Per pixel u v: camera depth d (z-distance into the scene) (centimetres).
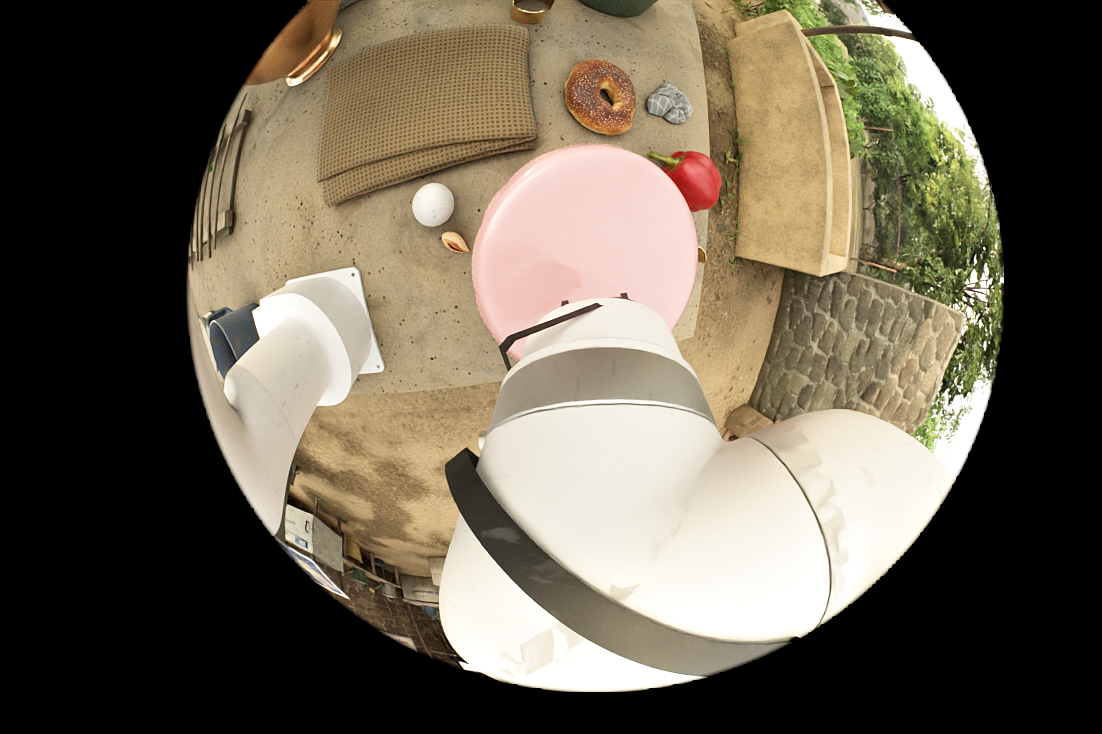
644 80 27.6
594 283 19.0
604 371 6.1
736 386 228.7
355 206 17.9
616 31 23.4
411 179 20.2
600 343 7.1
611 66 22.6
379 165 16.9
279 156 9.3
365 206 18.5
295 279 14.8
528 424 5.1
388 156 16.8
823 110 82.8
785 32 70.3
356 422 83.2
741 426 224.4
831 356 166.0
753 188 143.0
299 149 11.2
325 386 12.5
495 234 15.1
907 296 92.2
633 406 5.2
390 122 15.7
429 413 103.0
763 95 112.5
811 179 103.2
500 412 6.2
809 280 189.0
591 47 23.2
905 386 84.5
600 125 25.3
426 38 12.8
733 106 135.6
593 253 18.3
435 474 110.6
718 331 181.9
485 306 16.1
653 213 19.6
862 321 136.6
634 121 28.9
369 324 21.0
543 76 22.5
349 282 19.0
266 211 10.2
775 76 97.5
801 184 110.3
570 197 16.5
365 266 20.0
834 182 138.7
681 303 23.6
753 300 196.4
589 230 17.7
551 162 15.4
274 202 10.9
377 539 91.6
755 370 240.5
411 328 24.0
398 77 14.1
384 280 21.5
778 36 77.1
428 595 92.2
